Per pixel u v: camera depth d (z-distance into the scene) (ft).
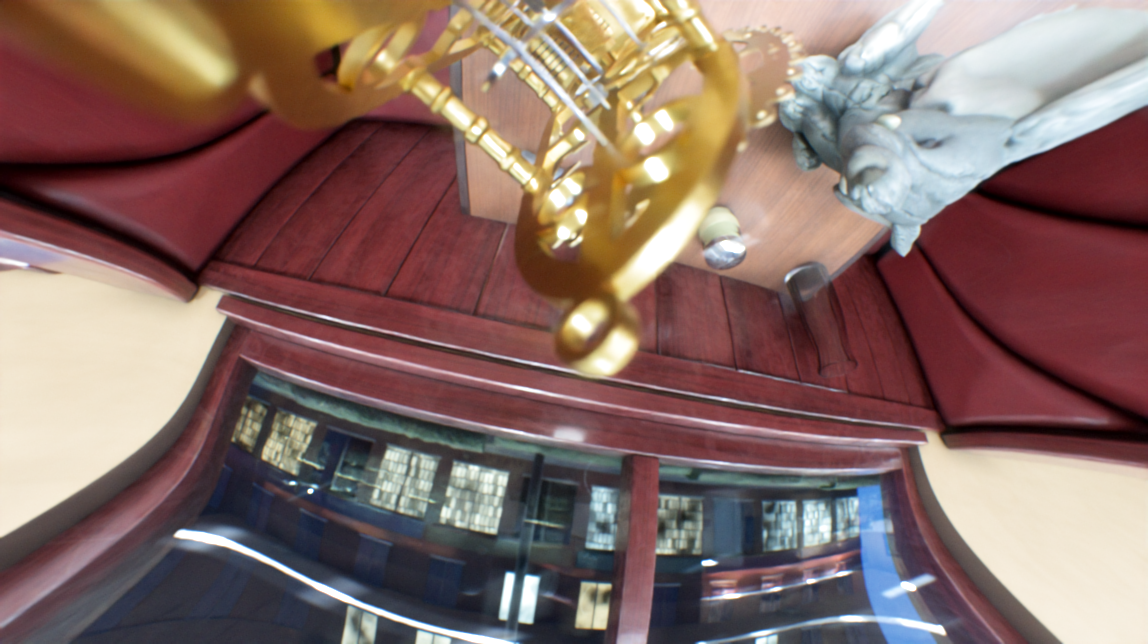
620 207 0.252
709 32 0.237
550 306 1.484
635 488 1.232
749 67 0.858
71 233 0.787
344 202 1.630
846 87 0.653
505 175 1.464
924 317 1.796
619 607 0.998
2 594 0.684
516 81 1.065
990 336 1.410
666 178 0.205
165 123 0.887
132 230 0.887
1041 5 0.612
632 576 1.050
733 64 0.213
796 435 1.338
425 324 1.299
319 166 1.782
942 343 1.619
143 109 0.850
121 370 0.908
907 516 1.305
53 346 0.925
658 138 1.193
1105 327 1.161
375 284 1.383
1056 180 1.294
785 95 0.250
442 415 1.241
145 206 0.892
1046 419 1.223
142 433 0.814
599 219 0.246
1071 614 1.083
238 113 1.079
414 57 0.307
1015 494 1.382
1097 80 0.413
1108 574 1.223
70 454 0.768
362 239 1.508
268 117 1.279
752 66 0.851
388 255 1.481
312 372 1.216
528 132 1.255
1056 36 0.465
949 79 0.475
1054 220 1.287
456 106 0.358
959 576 1.132
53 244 0.773
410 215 1.648
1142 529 1.414
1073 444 1.161
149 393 0.883
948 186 0.453
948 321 1.587
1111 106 0.406
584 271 0.224
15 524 0.694
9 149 0.744
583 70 0.692
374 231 1.548
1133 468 1.110
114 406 0.844
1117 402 1.142
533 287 0.273
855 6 0.607
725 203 1.400
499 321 1.398
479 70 1.033
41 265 0.916
